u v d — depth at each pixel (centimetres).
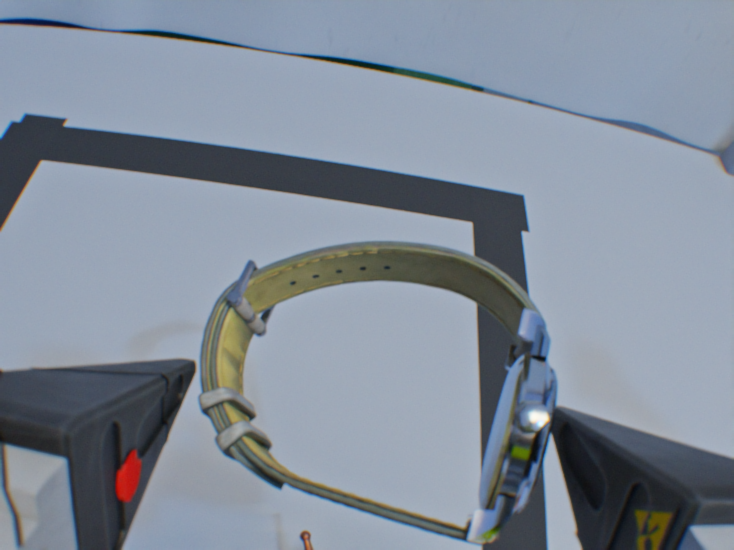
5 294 32.1
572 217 44.3
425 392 33.6
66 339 31.4
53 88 43.0
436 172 44.3
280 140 43.5
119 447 8.1
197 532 26.9
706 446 34.5
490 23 46.8
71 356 30.9
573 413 11.8
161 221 37.3
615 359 37.2
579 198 45.7
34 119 40.7
